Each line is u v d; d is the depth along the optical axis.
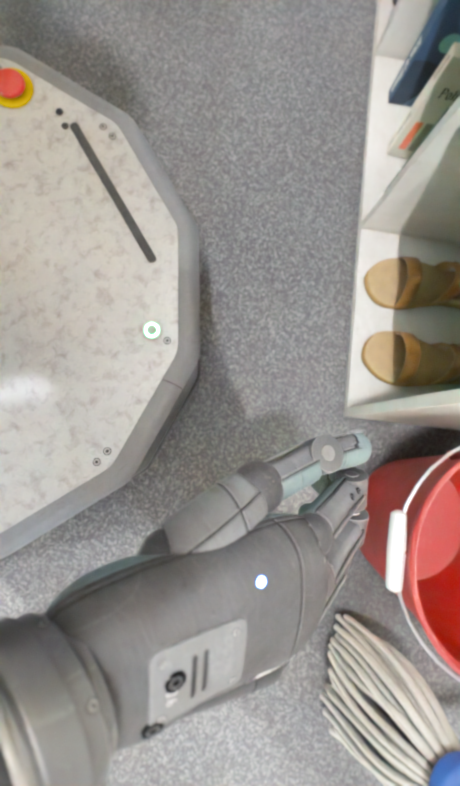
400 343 0.716
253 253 0.737
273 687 0.666
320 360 0.729
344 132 0.778
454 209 0.656
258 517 0.180
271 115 0.768
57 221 0.449
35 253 0.444
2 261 0.440
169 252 0.457
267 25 0.786
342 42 0.797
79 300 0.443
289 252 0.744
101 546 0.664
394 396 0.719
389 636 0.691
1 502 0.415
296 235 0.748
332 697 0.613
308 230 0.751
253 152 0.757
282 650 0.177
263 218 0.746
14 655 0.121
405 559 0.472
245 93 0.768
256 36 0.781
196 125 0.752
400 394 0.720
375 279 0.722
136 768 0.636
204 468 0.692
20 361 0.431
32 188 0.450
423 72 0.707
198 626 0.149
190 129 0.751
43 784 0.108
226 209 0.741
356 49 0.798
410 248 0.750
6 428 0.423
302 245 0.747
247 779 0.649
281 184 0.756
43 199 0.450
